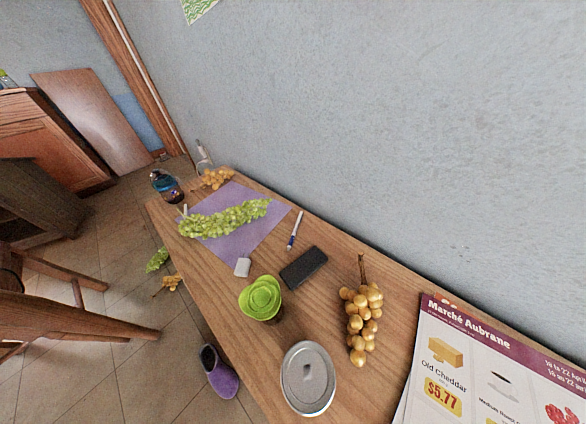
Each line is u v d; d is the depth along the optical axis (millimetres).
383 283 323
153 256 834
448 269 305
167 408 465
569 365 208
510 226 204
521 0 116
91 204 1292
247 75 378
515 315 259
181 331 624
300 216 462
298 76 295
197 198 562
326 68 254
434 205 260
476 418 180
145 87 1440
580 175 142
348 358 241
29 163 860
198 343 594
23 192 792
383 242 387
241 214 422
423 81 187
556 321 220
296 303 306
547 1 109
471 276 279
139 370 533
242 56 354
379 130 256
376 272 341
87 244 971
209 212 502
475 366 215
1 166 732
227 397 467
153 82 891
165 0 416
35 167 885
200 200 553
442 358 225
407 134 232
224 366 522
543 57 124
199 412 460
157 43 592
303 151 400
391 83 210
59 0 1004
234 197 552
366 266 353
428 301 285
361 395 210
